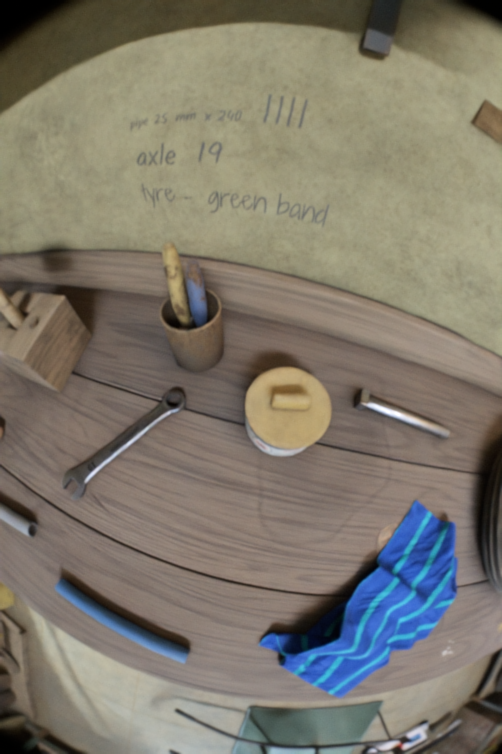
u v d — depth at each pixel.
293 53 0.085
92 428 0.320
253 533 0.285
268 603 0.243
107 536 0.260
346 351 0.418
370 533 0.291
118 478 0.295
